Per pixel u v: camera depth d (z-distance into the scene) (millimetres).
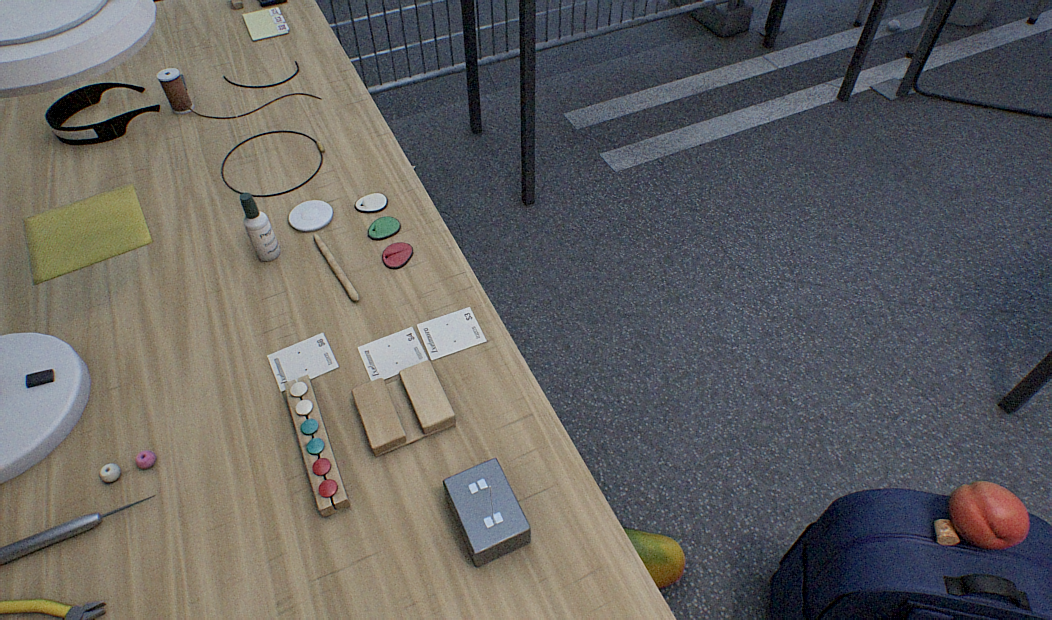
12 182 883
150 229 817
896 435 1475
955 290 1746
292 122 959
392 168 885
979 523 838
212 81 1036
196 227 818
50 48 406
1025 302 1714
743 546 1323
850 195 2000
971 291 1743
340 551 554
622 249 1872
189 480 599
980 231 1887
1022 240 1860
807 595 1063
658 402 1545
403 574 541
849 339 1650
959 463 1428
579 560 545
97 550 559
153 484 597
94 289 754
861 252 1844
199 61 1077
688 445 1471
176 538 564
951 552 875
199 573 545
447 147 2196
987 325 1669
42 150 928
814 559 1044
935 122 2229
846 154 2128
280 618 521
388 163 892
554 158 2146
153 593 535
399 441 607
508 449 612
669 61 2517
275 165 895
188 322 719
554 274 1815
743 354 1628
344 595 531
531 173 1916
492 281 1803
